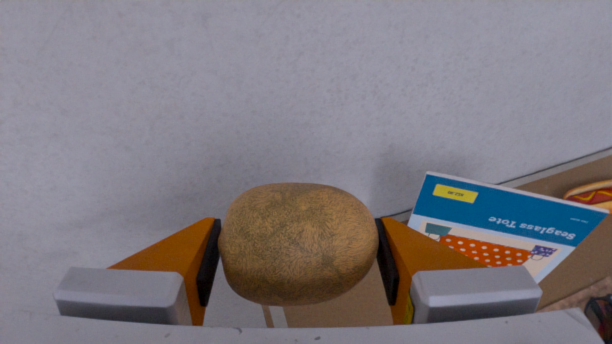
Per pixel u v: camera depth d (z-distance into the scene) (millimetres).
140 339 76
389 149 419
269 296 118
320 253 112
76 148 300
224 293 584
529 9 315
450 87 369
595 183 515
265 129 346
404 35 306
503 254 359
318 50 297
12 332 73
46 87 250
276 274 112
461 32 319
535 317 80
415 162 452
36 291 446
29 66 233
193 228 131
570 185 549
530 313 90
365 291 470
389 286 117
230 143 347
